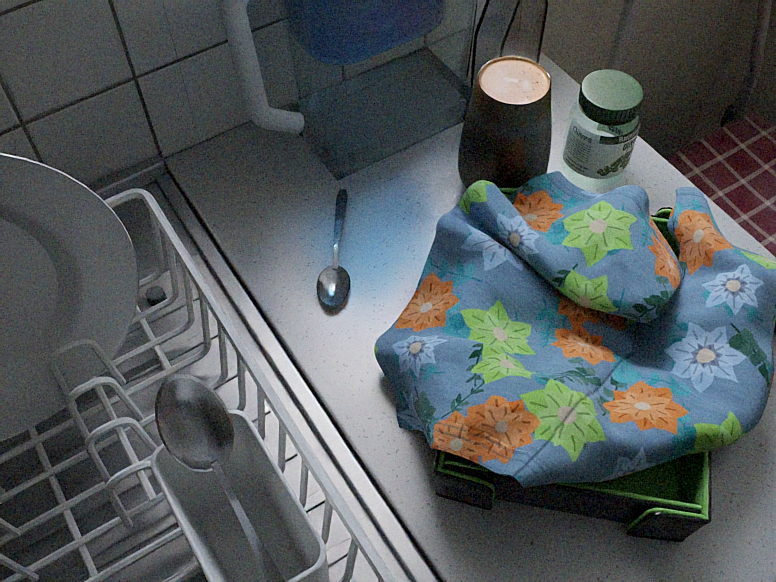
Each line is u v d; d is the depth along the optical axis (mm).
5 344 558
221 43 708
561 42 998
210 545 533
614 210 613
